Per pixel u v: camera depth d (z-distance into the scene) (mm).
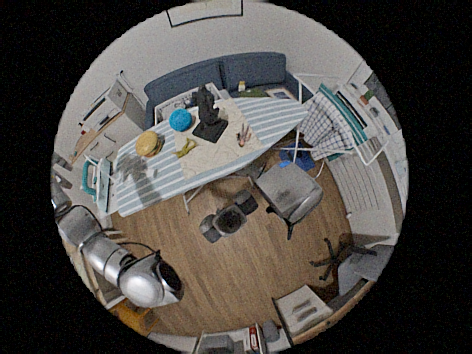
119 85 628
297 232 1086
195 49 716
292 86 1054
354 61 314
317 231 1062
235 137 400
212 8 343
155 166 392
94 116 532
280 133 396
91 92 493
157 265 131
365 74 303
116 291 755
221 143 396
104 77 481
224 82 1093
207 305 896
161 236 1156
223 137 403
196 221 1189
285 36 684
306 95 945
